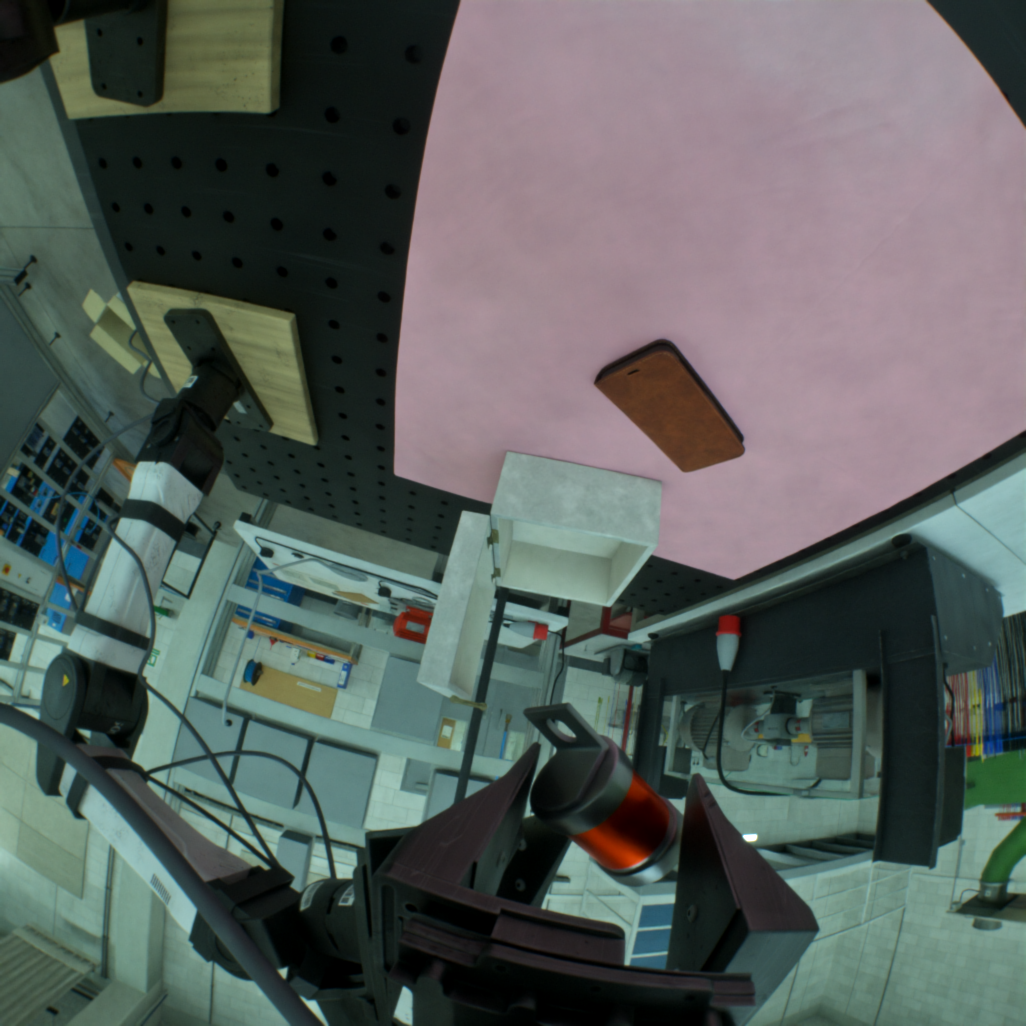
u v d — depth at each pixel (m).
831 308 0.260
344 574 1.409
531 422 0.455
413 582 1.417
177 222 0.252
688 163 0.200
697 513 0.555
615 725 5.611
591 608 3.854
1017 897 0.915
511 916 0.076
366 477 0.628
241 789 1.068
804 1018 4.171
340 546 3.619
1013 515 0.499
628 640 1.713
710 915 0.091
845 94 0.131
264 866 3.612
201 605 4.150
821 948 4.882
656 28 0.131
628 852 0.131
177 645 3.891
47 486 3.746
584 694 5.672
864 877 5.317
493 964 0.063
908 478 0.395
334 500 0.725
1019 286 0.175
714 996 0.058
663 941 4.481
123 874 2.594
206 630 1.279
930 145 0.133
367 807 1.248
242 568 1.434
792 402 0.351
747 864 0.096
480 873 0.096
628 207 0.236
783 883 0.087
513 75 0.167
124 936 2.228
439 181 0.235
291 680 4.595
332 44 0.145
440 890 0.079
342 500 0.718
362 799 1.186
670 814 0.145
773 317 0.283
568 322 0.330
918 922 3.843
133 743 0.274
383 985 0.118
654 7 0.120
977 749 1.002
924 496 0.415
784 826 5.694
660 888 3.645
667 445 0.419
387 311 0.345
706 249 0.250
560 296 0.309
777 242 0.231
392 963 0.083
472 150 0.213
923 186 0.157
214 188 0.229
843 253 0.220
